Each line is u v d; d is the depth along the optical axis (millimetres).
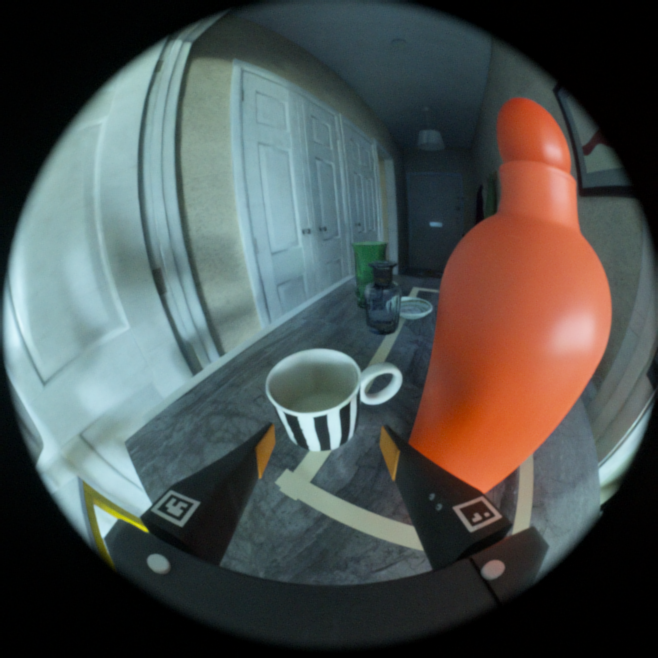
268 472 166
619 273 156
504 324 60
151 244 399
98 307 273
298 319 469
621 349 82
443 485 55
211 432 207
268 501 138
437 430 109
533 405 55
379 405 237
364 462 173
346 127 1294
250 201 776
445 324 96
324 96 944
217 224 672
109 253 273
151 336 414
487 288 66
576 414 127
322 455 184
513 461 73
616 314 184
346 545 100
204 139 481
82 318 234
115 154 179
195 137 446
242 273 834
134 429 358
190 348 568
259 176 774
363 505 133
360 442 194
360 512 127
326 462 176
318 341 379
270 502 137
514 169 52
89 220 199
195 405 246
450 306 89
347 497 141
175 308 506
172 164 364
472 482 93
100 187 188
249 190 754
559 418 53
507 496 98
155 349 427
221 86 389
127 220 291
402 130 2253
